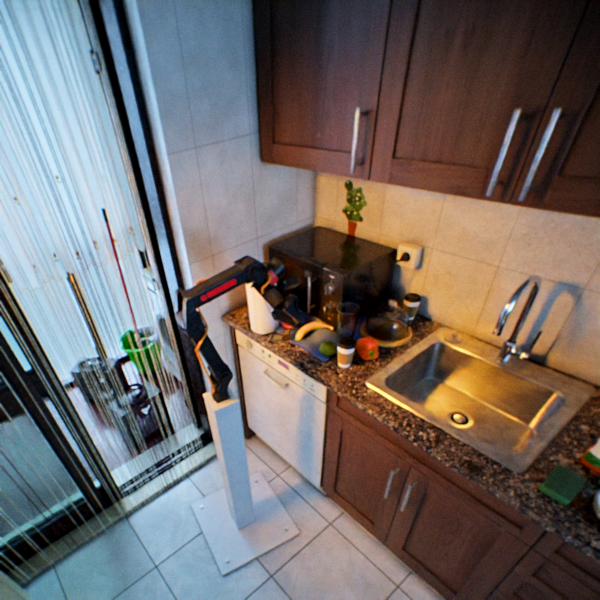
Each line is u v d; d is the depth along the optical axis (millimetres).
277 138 1427
